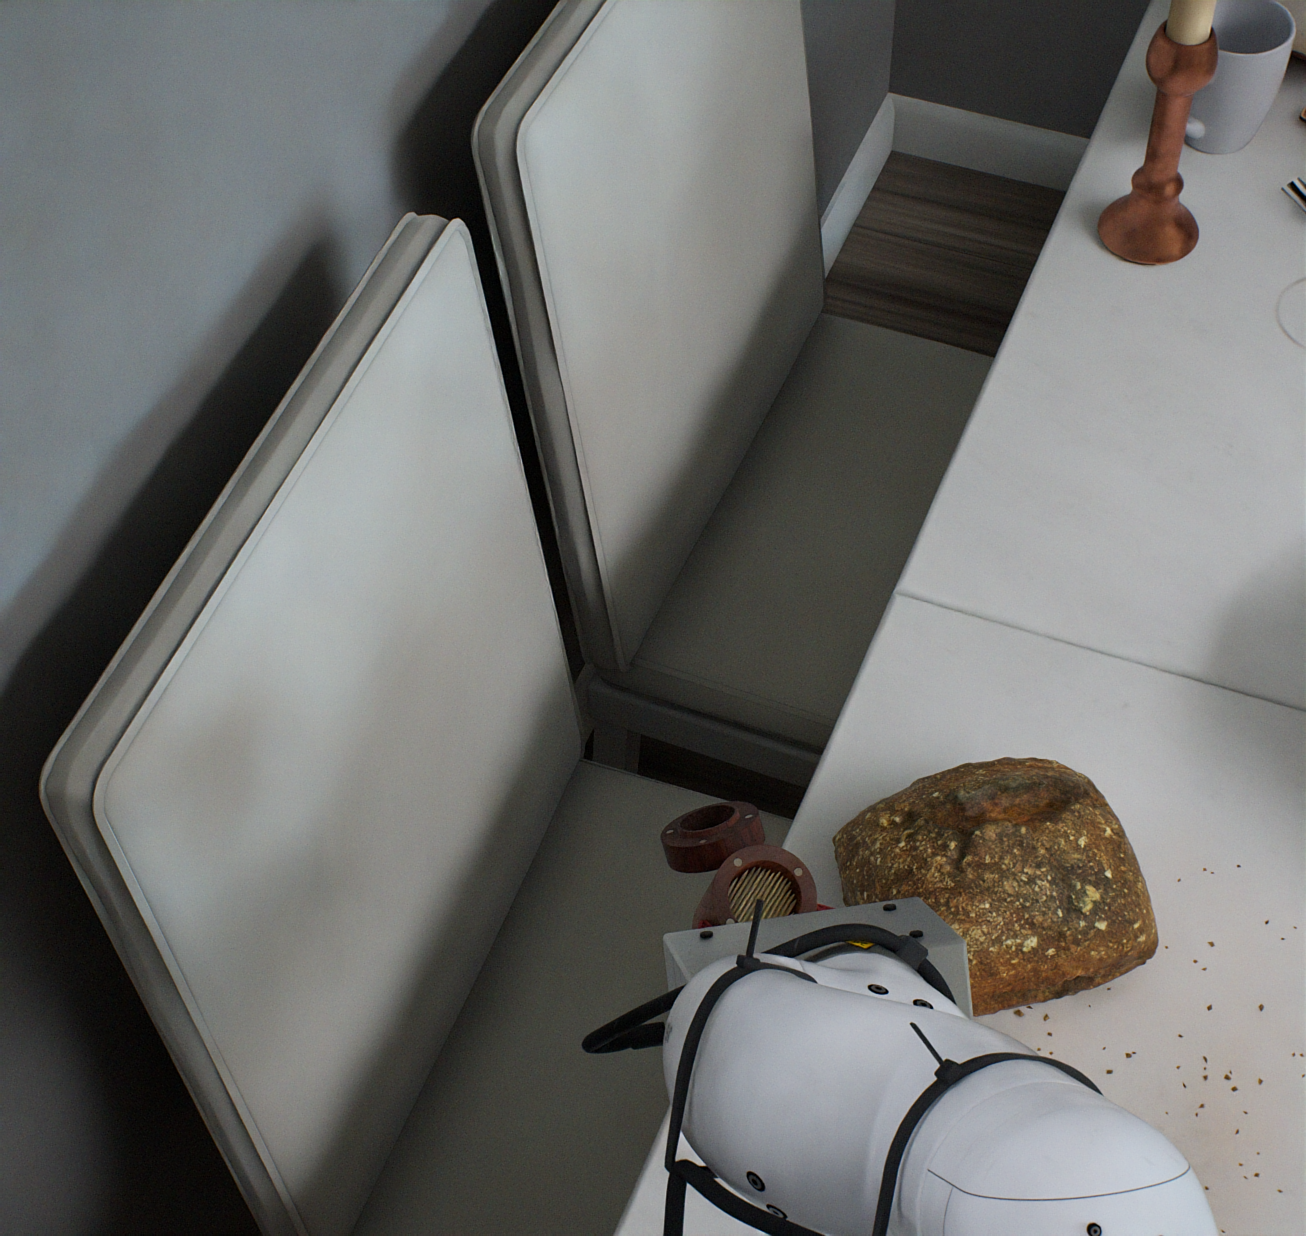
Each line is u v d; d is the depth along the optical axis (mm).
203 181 1334
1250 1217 1246
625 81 1619
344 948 1464
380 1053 1549
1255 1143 1274
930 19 2851
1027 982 1295
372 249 1584
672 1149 839
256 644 1291
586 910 1726
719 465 1962
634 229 1683
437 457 1463
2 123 1128
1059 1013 1326
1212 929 1360
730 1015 824
